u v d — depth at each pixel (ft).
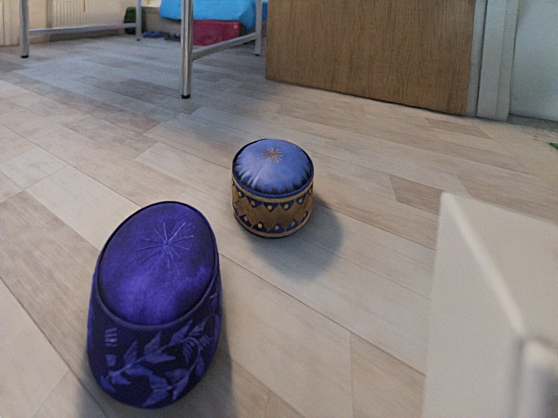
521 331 0.322
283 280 1.167
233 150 2.218
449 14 3.117
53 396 0.802
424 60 3.265
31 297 1.069
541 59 3.108
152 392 0.779
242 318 1.019
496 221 0.480
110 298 0.861
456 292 0.472
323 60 3.927
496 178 1.949
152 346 0.783
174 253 0.997
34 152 2.096
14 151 2.101
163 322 0.808
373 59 3.568
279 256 1.280
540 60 3.112
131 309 0.828
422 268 1.242
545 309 0.337
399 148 2.337
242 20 8.382
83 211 1.518
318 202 1.648
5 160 1.979
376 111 3.193
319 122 2.827
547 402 0.283
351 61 3.718
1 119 2.659
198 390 0.824
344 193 1.737
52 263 1.210
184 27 3.383
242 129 2.607
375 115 3.068
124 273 0.925
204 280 0.924
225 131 2.554
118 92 3.584
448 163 2.126
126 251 1.008
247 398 0.811
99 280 0.929
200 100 3.378
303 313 1.043
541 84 3.116
